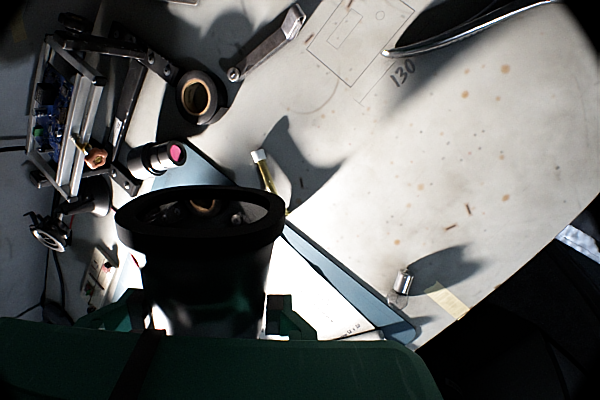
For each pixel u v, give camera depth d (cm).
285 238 35.2
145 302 15.8
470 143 25.5
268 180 32.6
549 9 19.8
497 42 22.4
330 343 12.4
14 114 37.4
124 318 15.3
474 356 120.9
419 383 10.1
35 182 32.5
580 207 23.2
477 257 27.9
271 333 16.3
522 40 21.6
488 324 114.9
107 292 53.4
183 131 36.6
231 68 30.3
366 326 34.5
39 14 31.3
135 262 46.0
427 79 25.3
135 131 39.6
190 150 36.7
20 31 30.4
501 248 26.8
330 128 29.8
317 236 33.8
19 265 56.1
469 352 121.3
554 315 103.6
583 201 23.0
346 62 27.4
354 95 28.0
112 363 10.4
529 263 102.8
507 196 25.4
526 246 25.9
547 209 24.4
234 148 34.5
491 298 111.7
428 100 25.8
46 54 27.4
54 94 28.6
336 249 33.4
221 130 34.5
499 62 22.8
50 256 59.4
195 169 37.3
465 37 22.1
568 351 104.4
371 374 10.9
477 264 28.1
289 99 30.5
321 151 30.8
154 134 38.5
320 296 35.7
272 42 28.3
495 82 23.3
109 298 54.2
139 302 15.4
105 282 51.6
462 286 29.2
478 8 22.1
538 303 105.1
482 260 27.8
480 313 115.0
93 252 51.9
